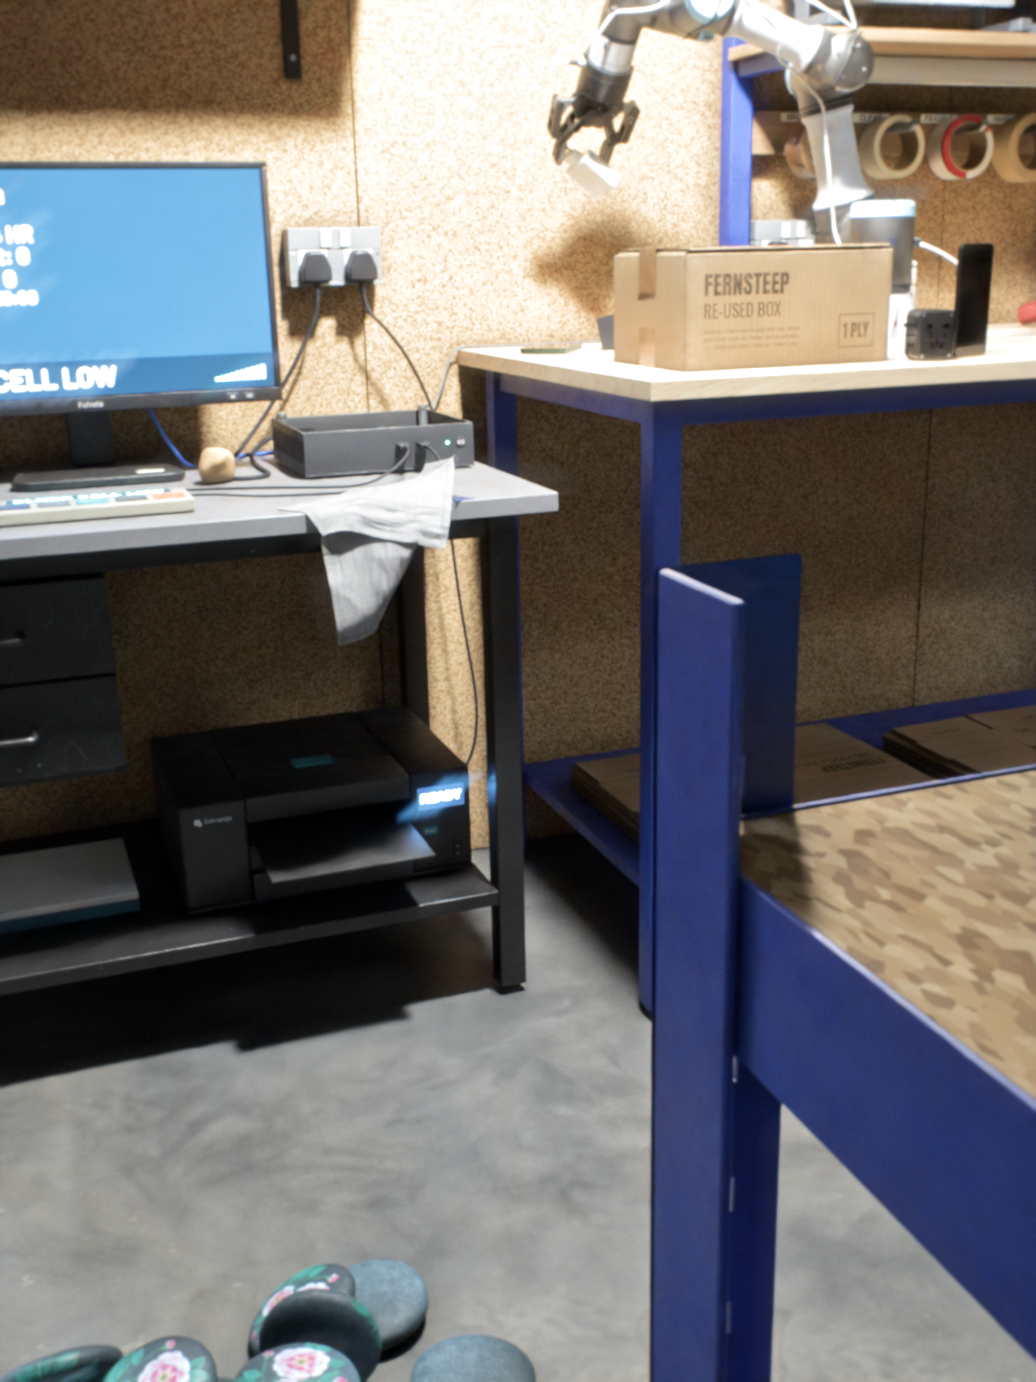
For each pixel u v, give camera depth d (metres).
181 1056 1.963
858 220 1.997
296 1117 1.817
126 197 1.940
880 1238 1.570
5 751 1.756
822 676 2.789
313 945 2.272
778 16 1.931
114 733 1.797
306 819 2.072
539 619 2.544
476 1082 1.885
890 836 0.317
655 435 1.782
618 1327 1.449
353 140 2.214
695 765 0.303
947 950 0.266
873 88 2.494
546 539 2.507
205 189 1.972
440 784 2.069
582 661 2.596
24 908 1.964
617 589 2.582
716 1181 0.318
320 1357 1.272
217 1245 1.584
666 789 0.318
